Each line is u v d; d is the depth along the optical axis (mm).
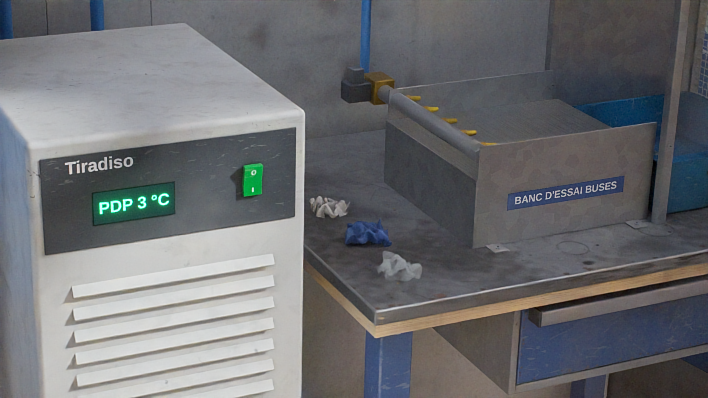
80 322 1782
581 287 2046
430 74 2590
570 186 2138
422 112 2210
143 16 2324
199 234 1810
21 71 1934
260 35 2422
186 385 1870
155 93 1860
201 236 1812
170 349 1849
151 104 1819
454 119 2209
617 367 2235
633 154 2168
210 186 1791
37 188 1698
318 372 2711
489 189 2078
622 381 3212
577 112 2360
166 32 2129
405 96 2278
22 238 1761
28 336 1811
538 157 2095
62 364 1791
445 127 2149
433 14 2550
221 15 2381
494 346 2178
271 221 1847
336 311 2680
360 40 2372
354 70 2312
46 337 1769
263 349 1902
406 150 2251
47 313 1759
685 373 3048
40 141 1685
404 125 2279
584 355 2198
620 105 2497
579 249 2111
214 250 1827
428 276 2012
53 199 1709
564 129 2280
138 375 1835
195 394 1888
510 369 2145
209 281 1839
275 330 1907
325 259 2056
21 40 2072
